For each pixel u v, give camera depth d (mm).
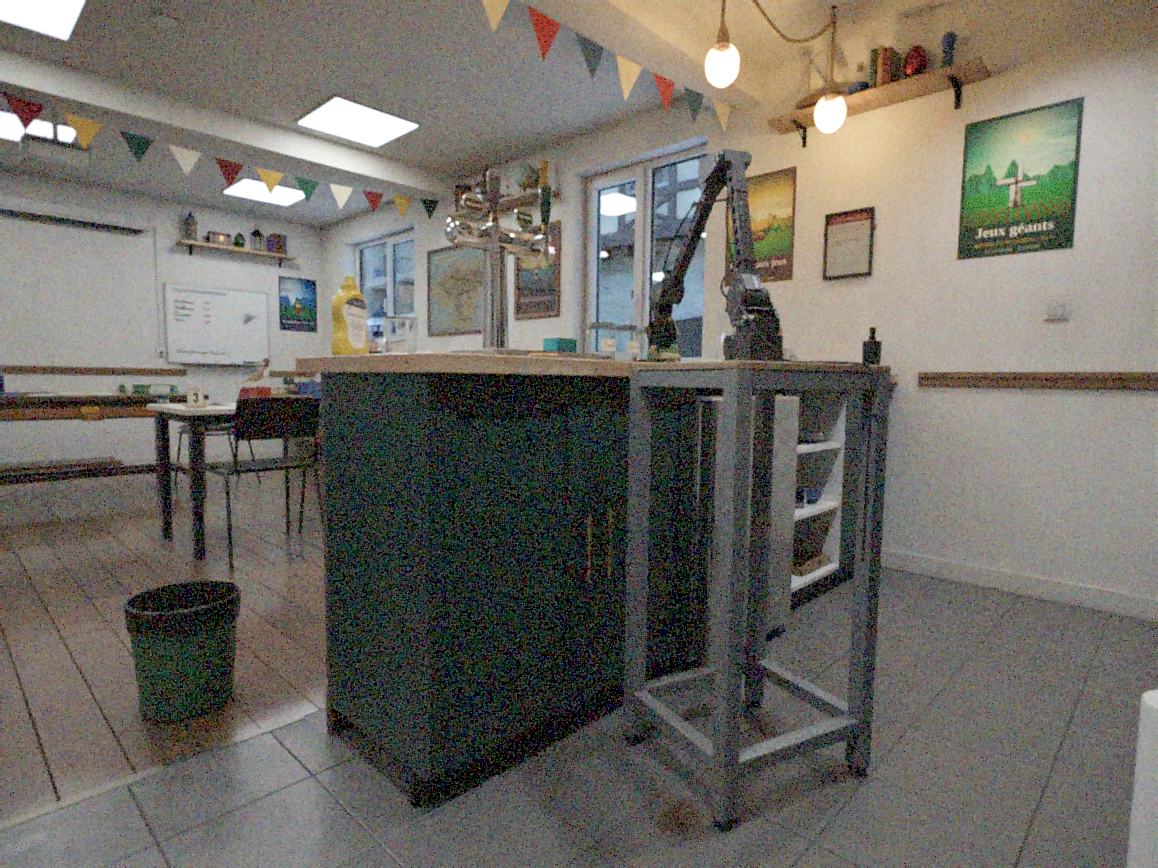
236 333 6678
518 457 1412
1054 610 2572
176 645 1633
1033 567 2731
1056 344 2638
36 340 5543
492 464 1360
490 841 1244
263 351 6883
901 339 3051
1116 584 2543
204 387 6507
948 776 1471
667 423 1804
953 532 2938
